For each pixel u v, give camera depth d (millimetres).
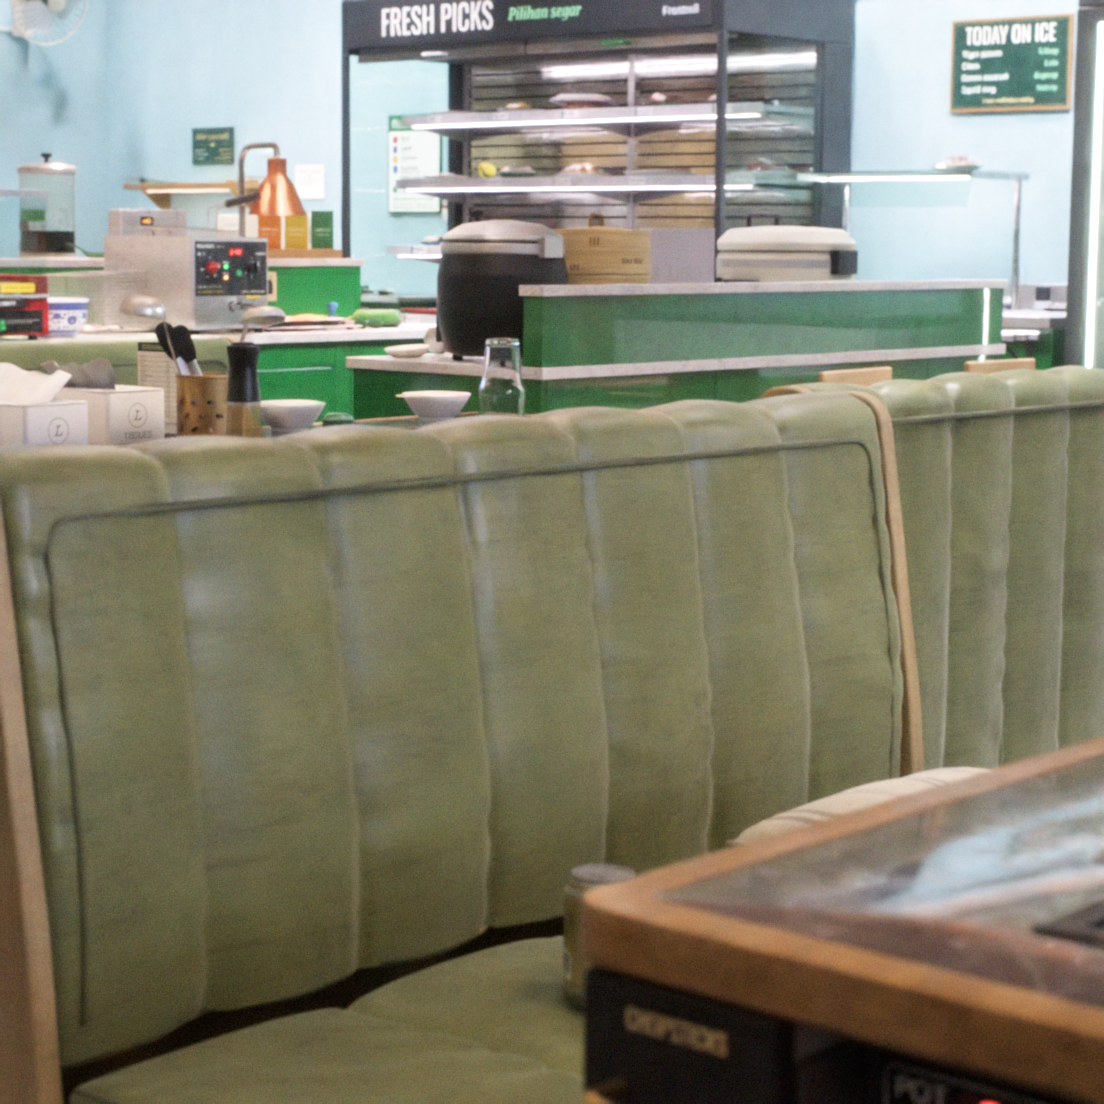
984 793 1491
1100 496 3393
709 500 2514
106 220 11584
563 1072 1911
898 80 8537
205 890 2004
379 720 2146
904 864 1319
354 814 2122
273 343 6646
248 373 3413
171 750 1967
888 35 8547
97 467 1929
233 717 2020
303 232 7572
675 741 2449
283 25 10652
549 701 2303
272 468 2065
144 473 1966
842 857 1333
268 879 2043
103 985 1917
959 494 3119
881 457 2758
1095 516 3385
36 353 4701
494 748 2259
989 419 3145
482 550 2259
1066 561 3355
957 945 1168
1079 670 3394
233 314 6591
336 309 7596
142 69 11331
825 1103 1207
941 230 8475
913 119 8510
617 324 5188
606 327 5162
